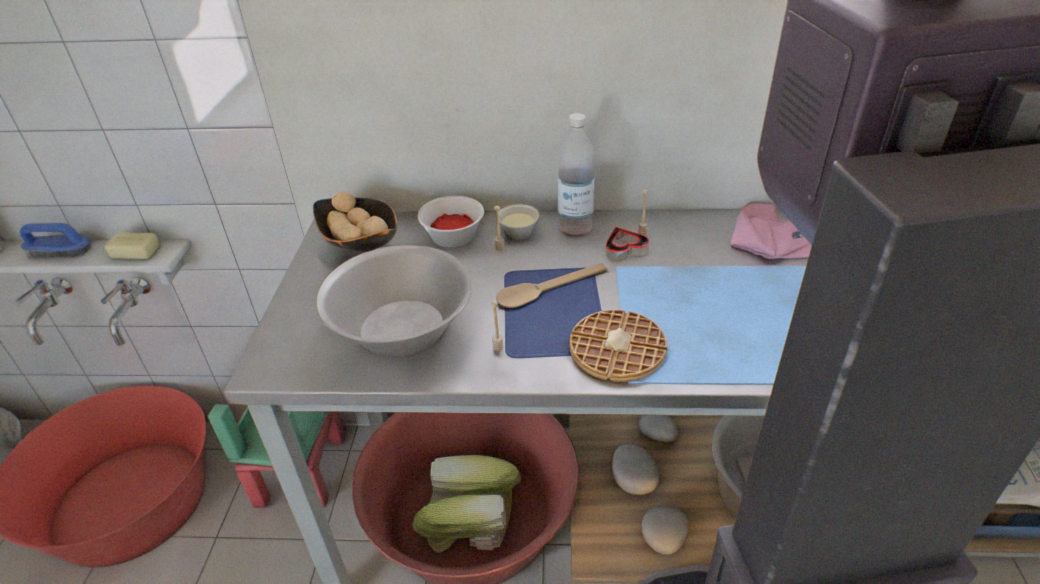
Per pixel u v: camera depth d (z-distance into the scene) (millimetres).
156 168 1617
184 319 1917
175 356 2011
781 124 634
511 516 1885
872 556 728
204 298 1865
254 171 1610
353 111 1504
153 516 1749
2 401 2175
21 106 1533
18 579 1799
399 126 1522
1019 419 610
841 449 594
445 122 1511
